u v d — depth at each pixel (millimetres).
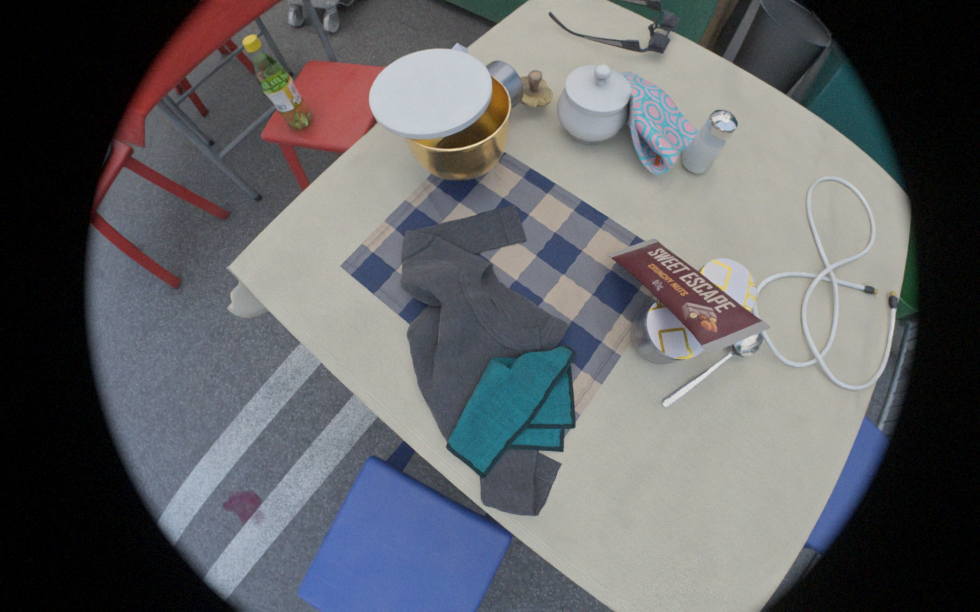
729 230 418
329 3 1478
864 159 456
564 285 399
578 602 873
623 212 428
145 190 1331
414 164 455
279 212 1269
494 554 542
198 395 1060
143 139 714
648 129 431
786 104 486
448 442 334
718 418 351
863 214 425
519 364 344
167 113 837
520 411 346
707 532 316
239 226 1255
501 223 422
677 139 455
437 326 368
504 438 345
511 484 326
